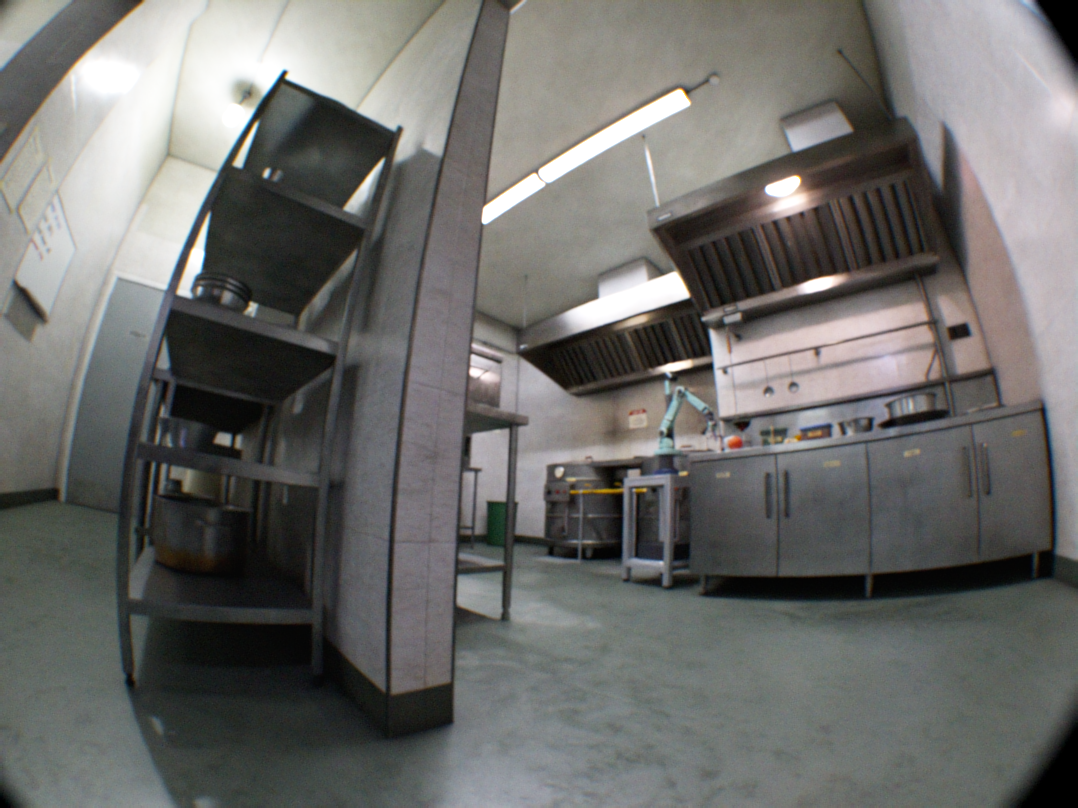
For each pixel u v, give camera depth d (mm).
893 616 947
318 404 1174
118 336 2437
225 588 772
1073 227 355
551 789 453
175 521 817
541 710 745
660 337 3788
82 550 1098
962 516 982
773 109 2021
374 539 726
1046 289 609
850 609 1168
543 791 448
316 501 849
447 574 744
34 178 773
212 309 732
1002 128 539
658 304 3133
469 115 1012
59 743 191
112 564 1102
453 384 835
